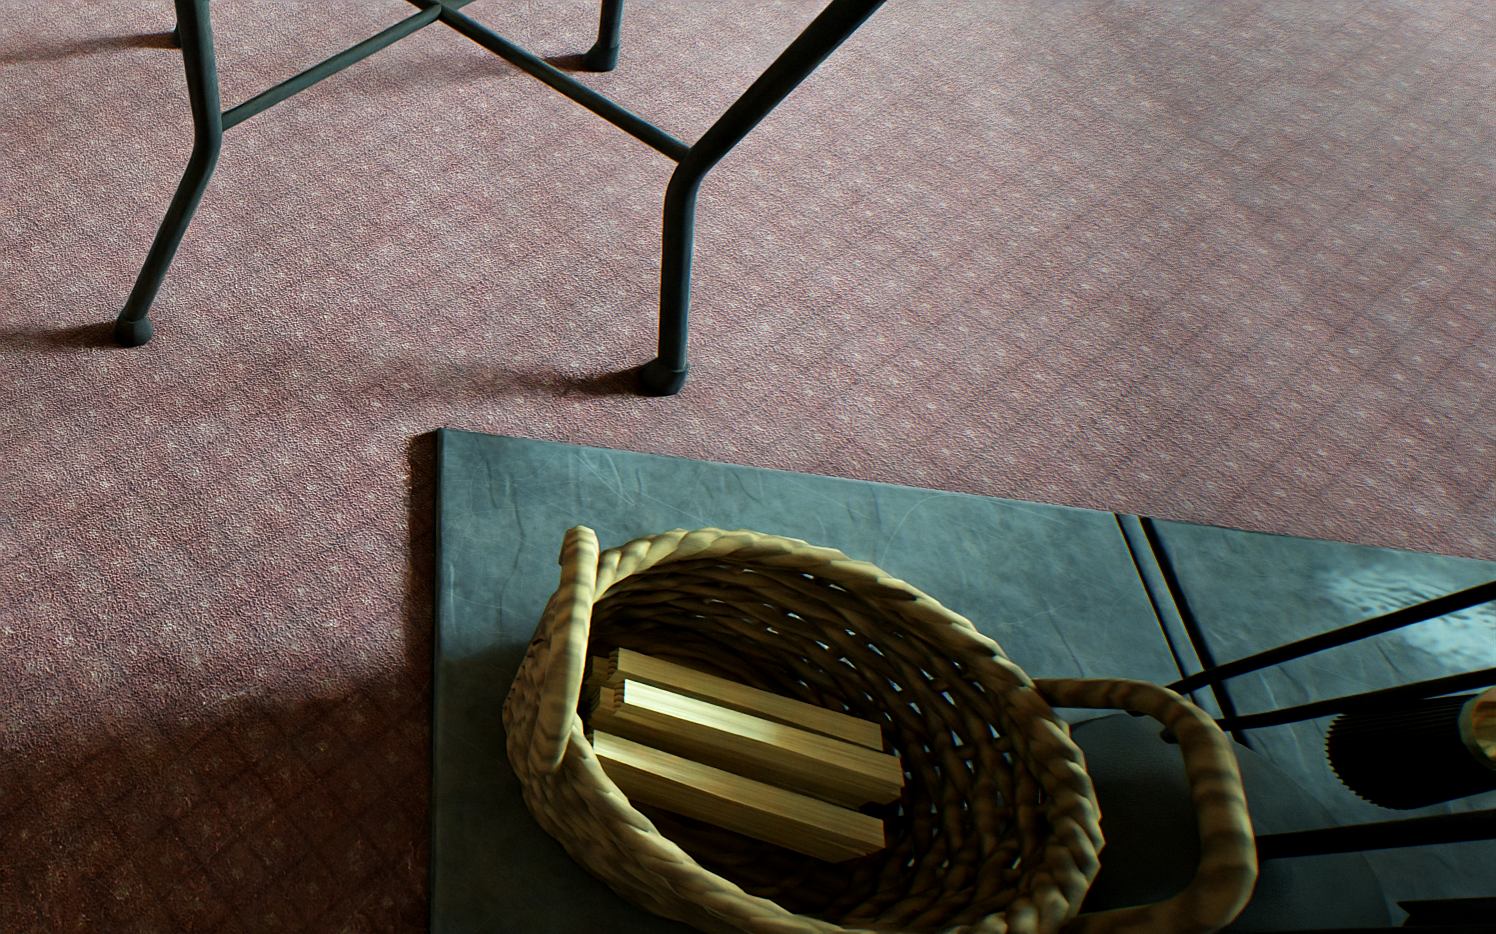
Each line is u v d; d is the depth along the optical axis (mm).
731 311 908
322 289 944
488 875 643
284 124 1079
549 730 510
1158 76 1064
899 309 901
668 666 632
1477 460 793
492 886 639
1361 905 598
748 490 791
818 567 597
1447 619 710
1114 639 711
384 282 946
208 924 644
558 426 846
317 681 731
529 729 588
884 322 894
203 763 702
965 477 803
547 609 596
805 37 599
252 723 716
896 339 883
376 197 1010
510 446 824
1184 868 605
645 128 732
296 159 1047
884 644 608
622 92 1085
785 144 1028
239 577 781
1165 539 753
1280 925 588
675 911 561
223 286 952
